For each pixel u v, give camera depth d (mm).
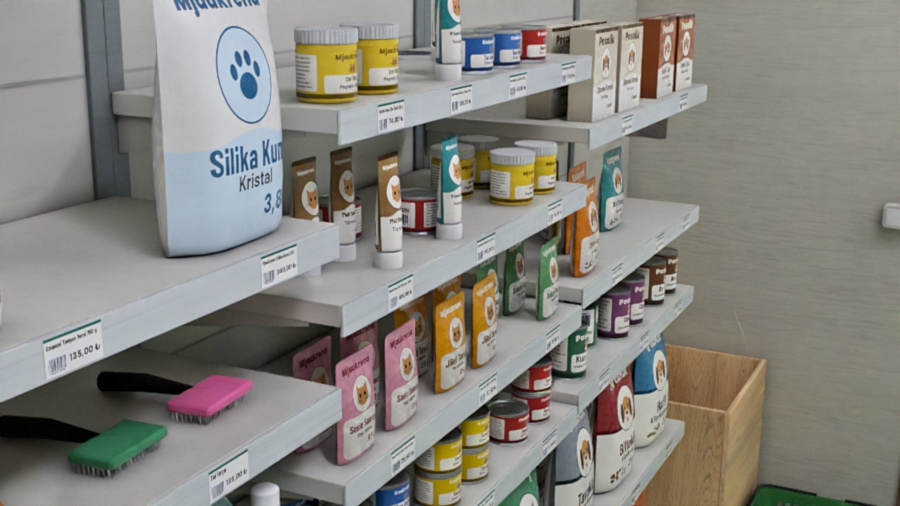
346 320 1363
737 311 3518
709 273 3530
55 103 1367
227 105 1154
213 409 1254
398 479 1621
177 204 1147
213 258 1167
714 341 3572
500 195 1894
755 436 3470
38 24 1329
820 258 3370
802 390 3483
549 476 2338
